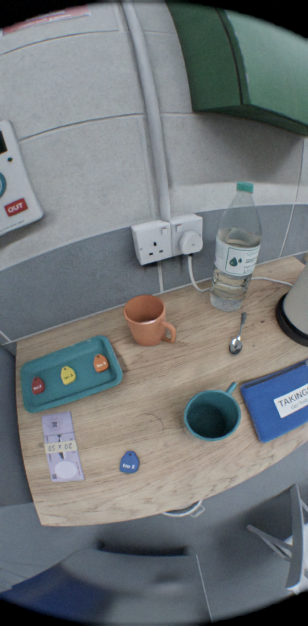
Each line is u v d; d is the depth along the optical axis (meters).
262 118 0.203
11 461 0.307
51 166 0.251
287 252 0.602
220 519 0.638
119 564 0.346
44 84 0.125
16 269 0.368
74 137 0.224
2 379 0.441
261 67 0.069
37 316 0.479
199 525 0.633
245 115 0.208
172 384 0.389
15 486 0.263
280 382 0.331
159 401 0.368
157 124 0.227
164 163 0.289
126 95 0.183
